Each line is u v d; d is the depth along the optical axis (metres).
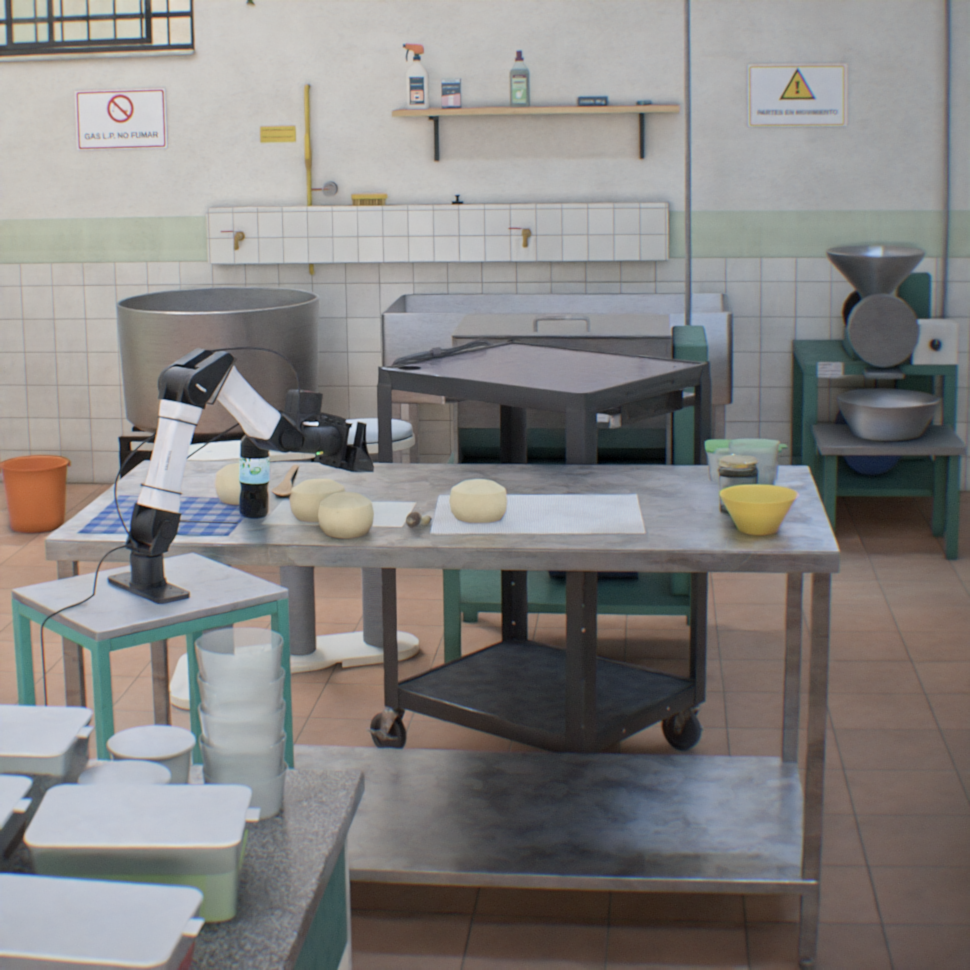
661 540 3.575
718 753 4.847
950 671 5.418
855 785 4.586
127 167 8.025
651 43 7.595
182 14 8.008
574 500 3.910
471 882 3.712
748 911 3.914
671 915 3.913
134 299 7.660
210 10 7.856
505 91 7.721
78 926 1.732
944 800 4.460
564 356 4.877
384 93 7.800
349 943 2.383
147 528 3.296
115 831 1.957
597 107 7.436
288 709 3.352
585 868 3.712
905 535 7.002
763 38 7.520
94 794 2.061
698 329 5.669
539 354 4.920
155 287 8.085
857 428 6.724
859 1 7.435
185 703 5.304
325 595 6.436
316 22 7.795
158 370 7.185
